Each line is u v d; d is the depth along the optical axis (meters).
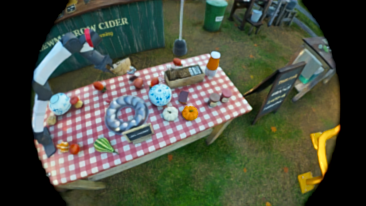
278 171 1.504
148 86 0.903
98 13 1.592
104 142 0.636
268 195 1.361
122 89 0.876
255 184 1.417
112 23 1.784
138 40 2.182
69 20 1.465
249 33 2.981
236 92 0.932
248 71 2.356
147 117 0.778
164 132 0.745
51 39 1.503
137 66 2.221
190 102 0.861
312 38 1.650
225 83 0.968
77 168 0.606
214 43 2.724
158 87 0.780
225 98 0.834
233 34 2.983
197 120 0.798
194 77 0.887
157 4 1.836
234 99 0.899
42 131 0.564
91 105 0.797
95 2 1.571
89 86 0.870
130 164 1.227
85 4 1.549
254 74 2.337
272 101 1.574
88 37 0.512
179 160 1.510
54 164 0.596
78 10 1.453
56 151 0.633
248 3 2.672
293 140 1.723
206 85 0.945
